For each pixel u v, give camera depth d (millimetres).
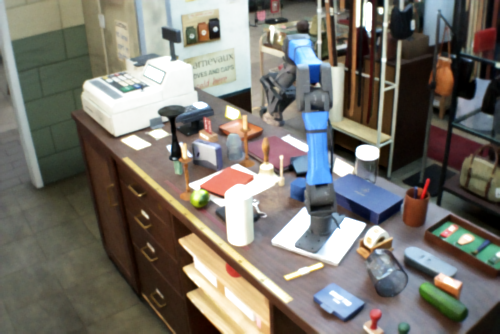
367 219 1478
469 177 2808
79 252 2873
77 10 3305
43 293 2544
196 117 2070
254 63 6154
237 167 1810
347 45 3513
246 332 1520
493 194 2678
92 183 2501
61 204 3366
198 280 1745
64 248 2910
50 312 2413
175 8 3309
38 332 2282
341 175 1722
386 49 3244
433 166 3600
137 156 1922
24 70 3229
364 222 1470
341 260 1311
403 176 3530
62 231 3072
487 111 2799
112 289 2578
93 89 2218
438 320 1094
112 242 2540
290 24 4296
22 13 3076
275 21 3651
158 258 1986
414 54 3321
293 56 1450
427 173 3512
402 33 2861
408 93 3371
